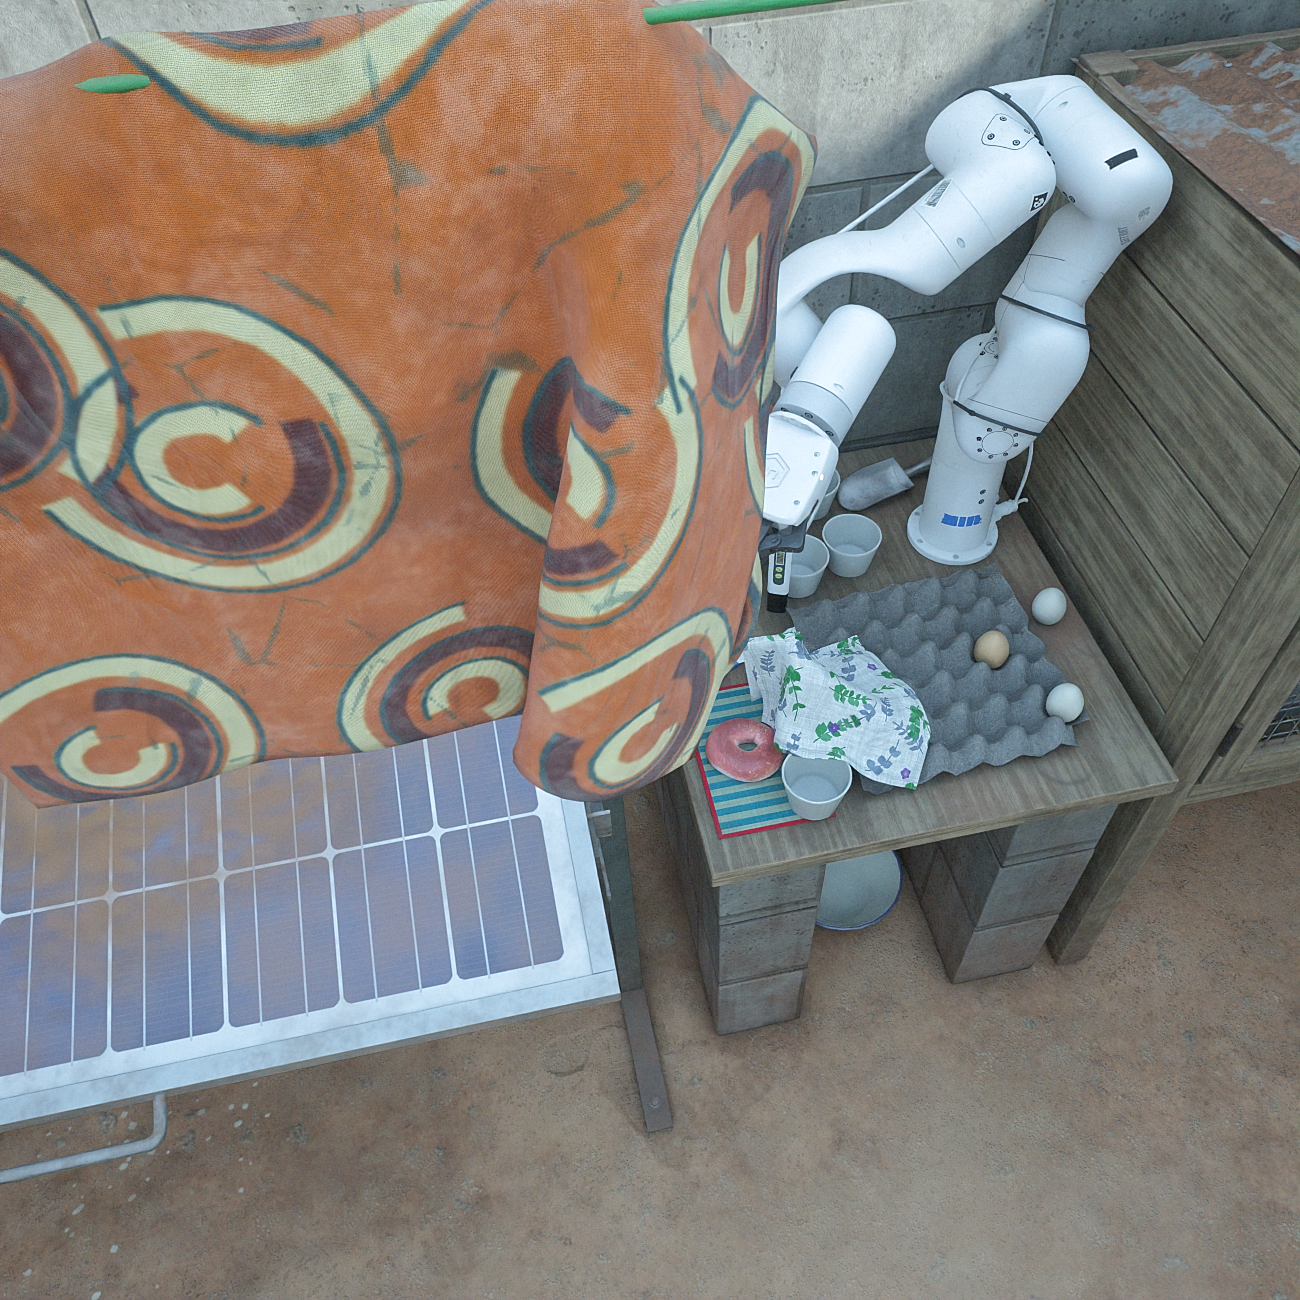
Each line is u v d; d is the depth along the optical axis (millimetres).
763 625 1506
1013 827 1445
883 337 1101
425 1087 1759
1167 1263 1566
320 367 467
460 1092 1752
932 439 1729
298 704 622
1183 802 1460
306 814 1112
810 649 1445
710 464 536
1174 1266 1563
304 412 481
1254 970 1825
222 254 429
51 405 456
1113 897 1659
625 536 518
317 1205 1656
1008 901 1604
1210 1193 1620
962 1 1242
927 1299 1550
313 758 1139
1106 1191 1627
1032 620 1493
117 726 606
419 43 392
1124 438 1352
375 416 483
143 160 402
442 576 584
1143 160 1090
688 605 581
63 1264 1620
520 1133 1709
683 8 407
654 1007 1825
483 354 488
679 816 1742
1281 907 1892
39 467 477
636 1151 1687
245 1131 1727
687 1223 1622
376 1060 1788
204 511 504
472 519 563
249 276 437
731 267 514
